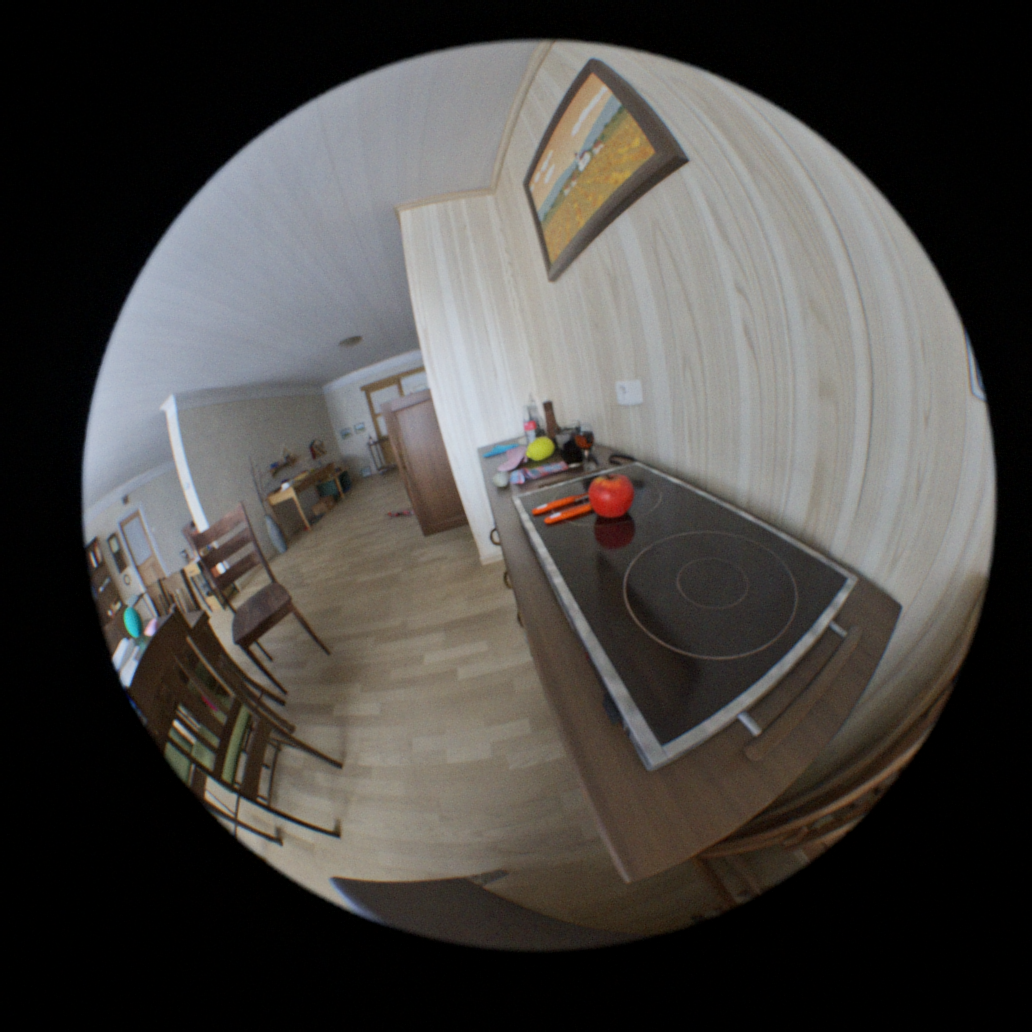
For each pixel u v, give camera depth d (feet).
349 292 6.031
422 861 0.845
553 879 0.750
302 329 6.699
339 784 1.609
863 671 0.319
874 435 0.529
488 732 2.672
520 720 2.805
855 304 0.383
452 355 4.714
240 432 7.884
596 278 2.128
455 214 3.568
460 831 1.353
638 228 1.325
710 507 1.255
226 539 6.287
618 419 2.757
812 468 0.914
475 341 4.728
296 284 3.989
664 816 0.292
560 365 3.825
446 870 0.787
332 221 2.574
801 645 0.472
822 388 0.737
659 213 1.078
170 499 7.032
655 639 0.694
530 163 1.770
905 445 0.373
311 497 13.944
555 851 1.114
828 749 0.516
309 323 6.586
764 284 0.780
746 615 0.651
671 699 0.510
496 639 4.197
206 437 5.526
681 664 0.592
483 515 5.942
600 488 1.312
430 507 6.870
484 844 1.210
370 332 10.653
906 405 0.324
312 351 9.309
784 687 0.472
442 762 2.249
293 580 6.820
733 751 0.385
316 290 4.869
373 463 20.295
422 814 1.506
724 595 0.754
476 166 2.546
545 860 1.008
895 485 0.455
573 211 1.774
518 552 1.508
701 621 0.697
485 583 5.641
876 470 0.551
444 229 3.669
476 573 6.023
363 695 3.183
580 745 0.547
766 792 0.223
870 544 0.609
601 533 1.276
